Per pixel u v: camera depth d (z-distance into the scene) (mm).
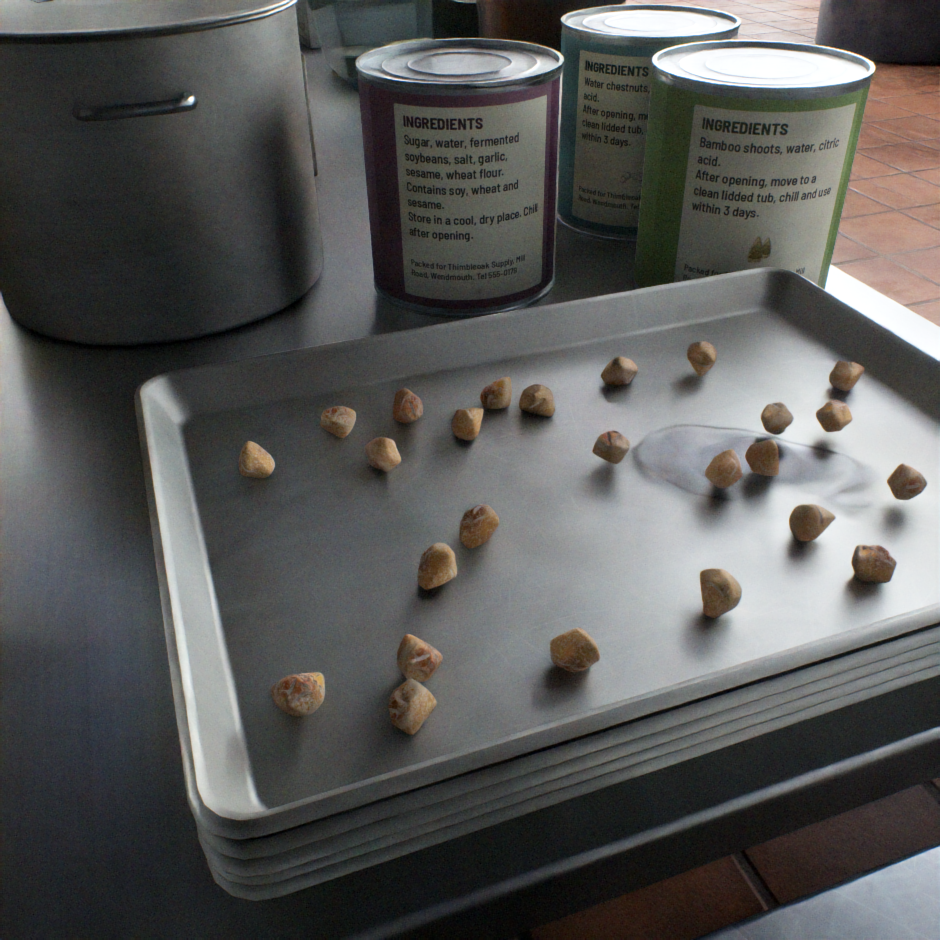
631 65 781
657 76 680
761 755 397
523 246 728
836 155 661
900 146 1937
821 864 625
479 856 361
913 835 642
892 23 2494
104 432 614
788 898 606
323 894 349
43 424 623
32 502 552
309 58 1550
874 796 414
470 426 521
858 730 407
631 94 794
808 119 633
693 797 381
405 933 341
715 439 524
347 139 1160
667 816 374
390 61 720
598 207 861
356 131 1189
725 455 480
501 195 694
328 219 932
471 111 653
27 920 342
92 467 581
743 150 647
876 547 423
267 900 347
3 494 559
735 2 3400
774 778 388
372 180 723
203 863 360
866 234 1543
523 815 375
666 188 699
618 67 786
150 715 420
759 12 3227
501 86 649
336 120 1233
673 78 657
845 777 394
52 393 657
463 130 660
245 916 343
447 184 683
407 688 360
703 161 664
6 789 389
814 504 450
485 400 554
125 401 646
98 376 676
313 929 338
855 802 411
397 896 348
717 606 406
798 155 647
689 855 384
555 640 383
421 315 750
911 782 420
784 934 334
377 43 1643
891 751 400
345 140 1157
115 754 403
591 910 602
